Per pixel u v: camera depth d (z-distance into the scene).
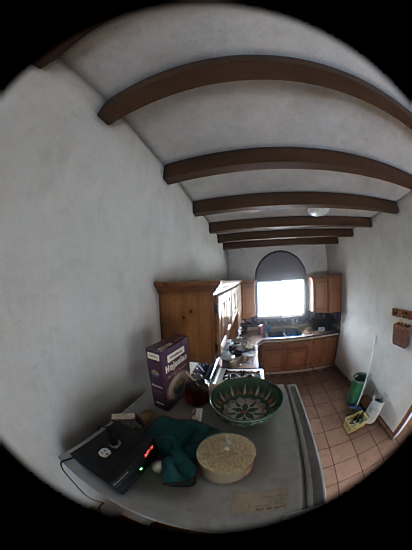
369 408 0.723
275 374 2.906
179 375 0.557
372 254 1.589
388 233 1.155
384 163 0.501
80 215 0.420
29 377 0.179
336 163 0.655
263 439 0.279
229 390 0.535
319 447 0.713
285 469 0.135
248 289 3.379
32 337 0.232
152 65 0.260
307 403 1.696
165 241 1.006
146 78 0.320
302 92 0.337
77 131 0.322
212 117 0.601
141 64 0.241
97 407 0.356
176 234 1.173
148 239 0.823
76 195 0.393
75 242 0.407
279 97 0.412
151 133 0.683
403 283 0.897
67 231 0.375
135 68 0.255
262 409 0.418
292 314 3.550
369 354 1.389
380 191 0.860
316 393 1.863
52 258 0.327
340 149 0.624
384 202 0.947
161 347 0.514
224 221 2.172
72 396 0.285
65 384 0.281
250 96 0.444
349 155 0.618
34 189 0.242
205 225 2.043
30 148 0.181
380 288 1.395
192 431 0.337
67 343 0.338
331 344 2.577
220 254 3.035
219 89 0.421
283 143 0.737
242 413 0.422
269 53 0.175
